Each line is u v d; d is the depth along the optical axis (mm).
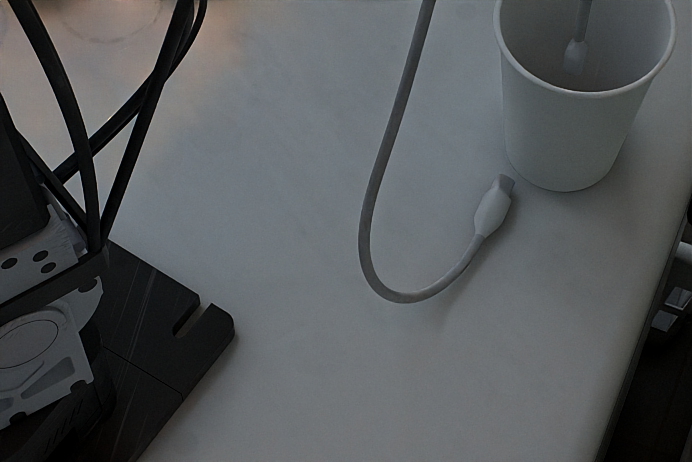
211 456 812
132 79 925
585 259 866
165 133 907
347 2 951
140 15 947
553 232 874
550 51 883
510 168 894
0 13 949
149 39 939
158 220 879
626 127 842
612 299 854
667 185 889
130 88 922
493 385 830
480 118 911
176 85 923
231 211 882
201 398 827
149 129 908
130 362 825
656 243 873
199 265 865
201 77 926
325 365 836
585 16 807
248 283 860
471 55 932
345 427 819
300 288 858
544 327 846
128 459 800
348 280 861
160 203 885
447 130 907
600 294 856
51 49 541
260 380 832
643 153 899
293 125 909
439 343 842
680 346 1781
